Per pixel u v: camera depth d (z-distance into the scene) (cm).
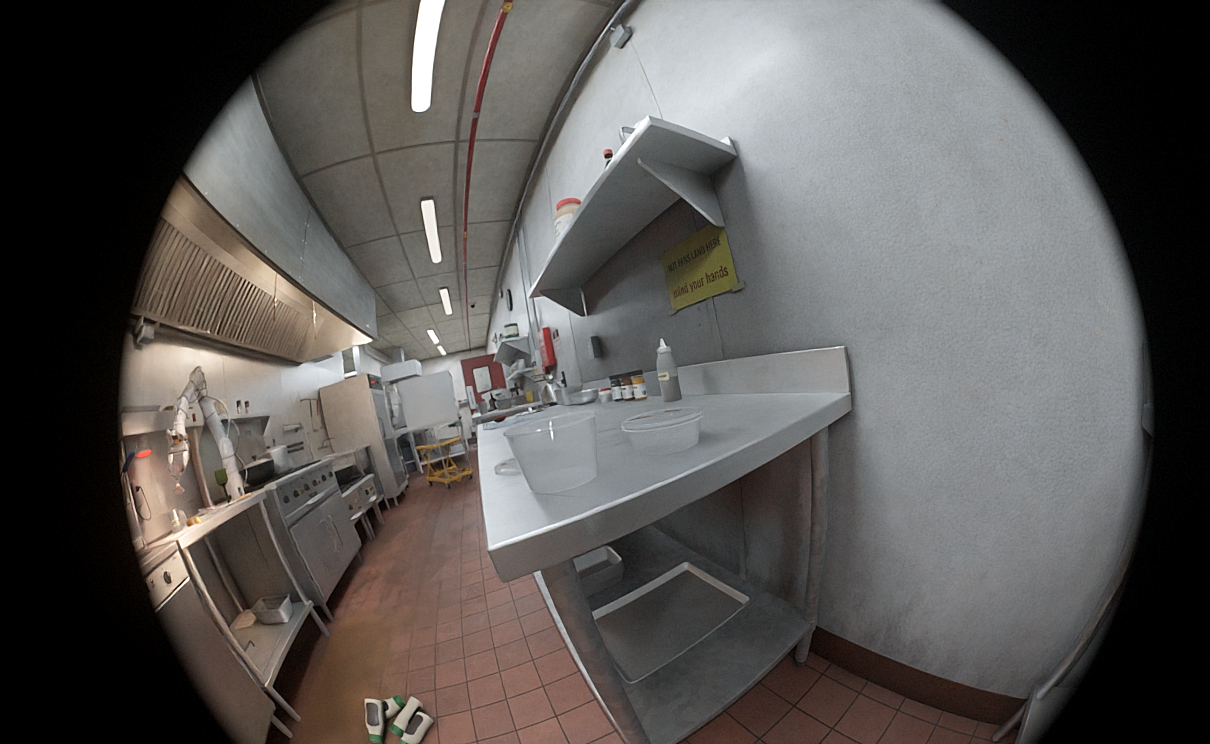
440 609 124.3
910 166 27.3
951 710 24.1
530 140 152.8
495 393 388.1
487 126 124.7
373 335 237.9
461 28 41.3
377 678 68.8
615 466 39.1
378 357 524.8
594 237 100.1
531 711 68.6
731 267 73.5
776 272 63.0
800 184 48.7
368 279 254.9
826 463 57.7
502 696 74.2
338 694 50.4
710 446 39.6
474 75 77.9
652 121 44.6
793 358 64.4
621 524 28.4
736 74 44.1
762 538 88.2
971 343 30.4
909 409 44.3
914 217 31.9
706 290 83.8
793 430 42.6
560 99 119.2
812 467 59.8
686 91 59.1
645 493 29.6
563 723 64.2
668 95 65.0
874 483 53.7
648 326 114.7
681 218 83.0
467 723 59.5
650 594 96.1
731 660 61.7
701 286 85.0
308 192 87.9
